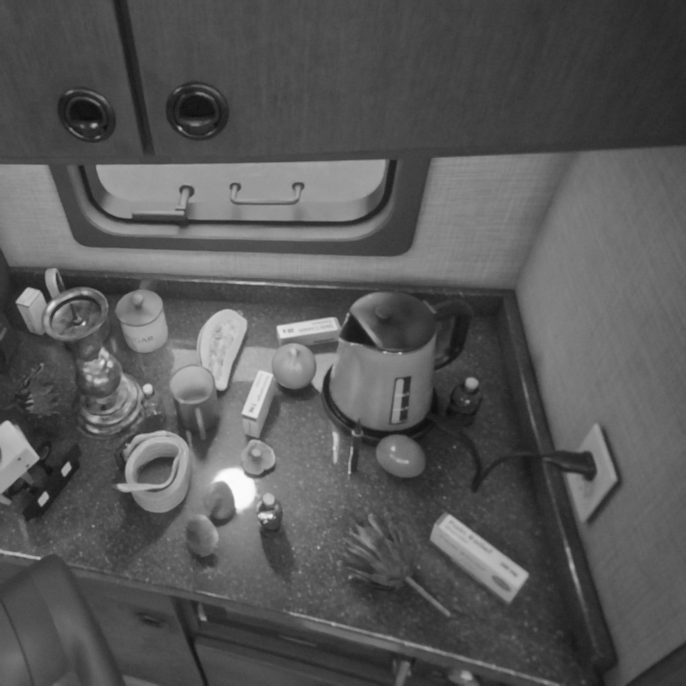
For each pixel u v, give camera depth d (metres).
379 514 0.945
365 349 0.905
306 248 1.146
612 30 0.499
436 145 0.590
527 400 0.973
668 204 0.675
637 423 0.708
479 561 0.835
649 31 0.496
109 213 1.250
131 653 1.387
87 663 0.528
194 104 0.635
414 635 0.841
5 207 1.267
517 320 1.072
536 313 1.011
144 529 0.987
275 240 1.148
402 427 0.992
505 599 0.842
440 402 1.053
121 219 1.254
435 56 0.533
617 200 0.779
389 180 1.046
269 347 1.188
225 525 0.969
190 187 1.222
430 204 1.029
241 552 0.939
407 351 0.880
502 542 0.899
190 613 1.144
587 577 0.809
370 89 0.564
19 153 0.714
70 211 1.218
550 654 0.813
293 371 1.063
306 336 1.156
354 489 0.975
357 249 1.120
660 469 0.666
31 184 1.201
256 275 1.241
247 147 0.635
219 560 0.936
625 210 0.758
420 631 0.843
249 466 1.013
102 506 1.025
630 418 0.722
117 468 1.067
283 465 1.019
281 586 0.900
